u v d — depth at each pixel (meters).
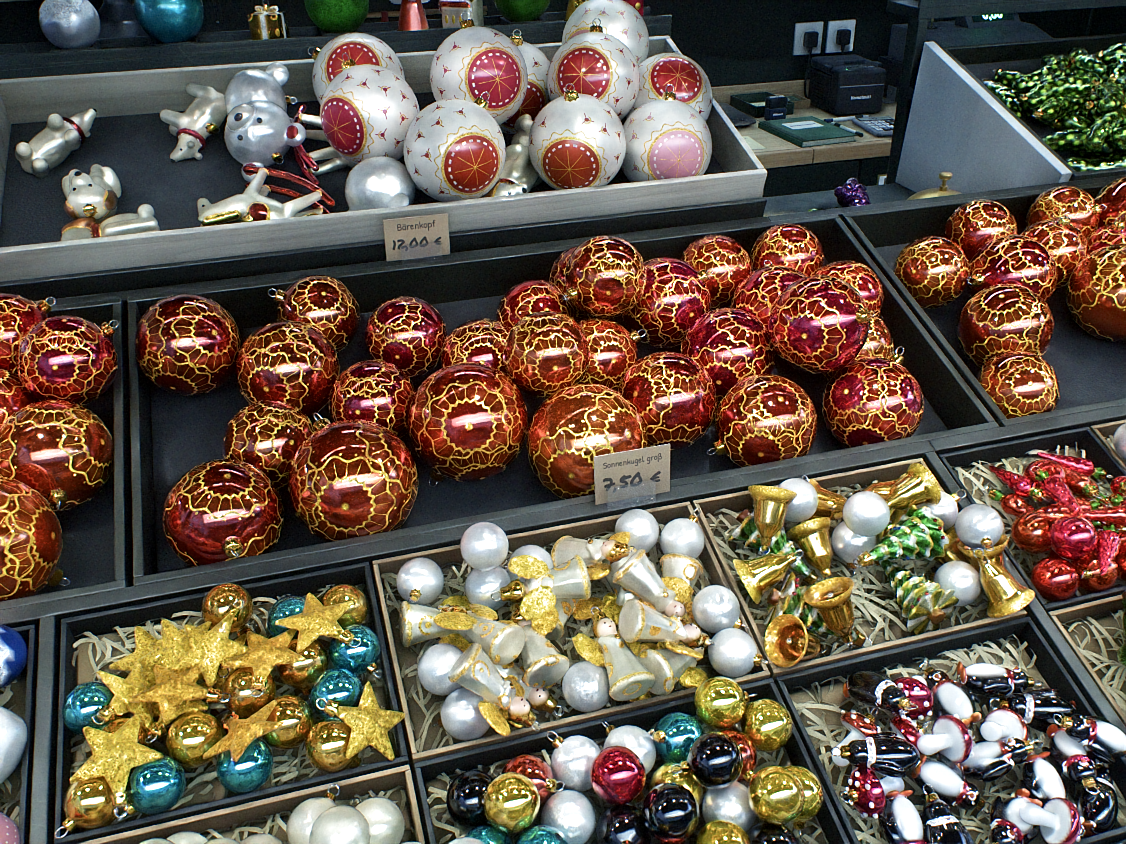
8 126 0.888
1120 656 0.604
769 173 2.478
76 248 0.739
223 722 0.529
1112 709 0.584
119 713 0.524
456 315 0.826
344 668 0.560
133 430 0.668
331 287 0.749
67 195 0.806
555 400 0.670
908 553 0.627
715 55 2.821
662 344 0.792
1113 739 0.555
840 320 0.703
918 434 0.777
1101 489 0.717
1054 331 0.873
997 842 0.524
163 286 0.771
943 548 0.633
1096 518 0.645
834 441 0.765
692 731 0.540
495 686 0.537
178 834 0.487
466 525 0.636
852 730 0.564
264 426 0.652
